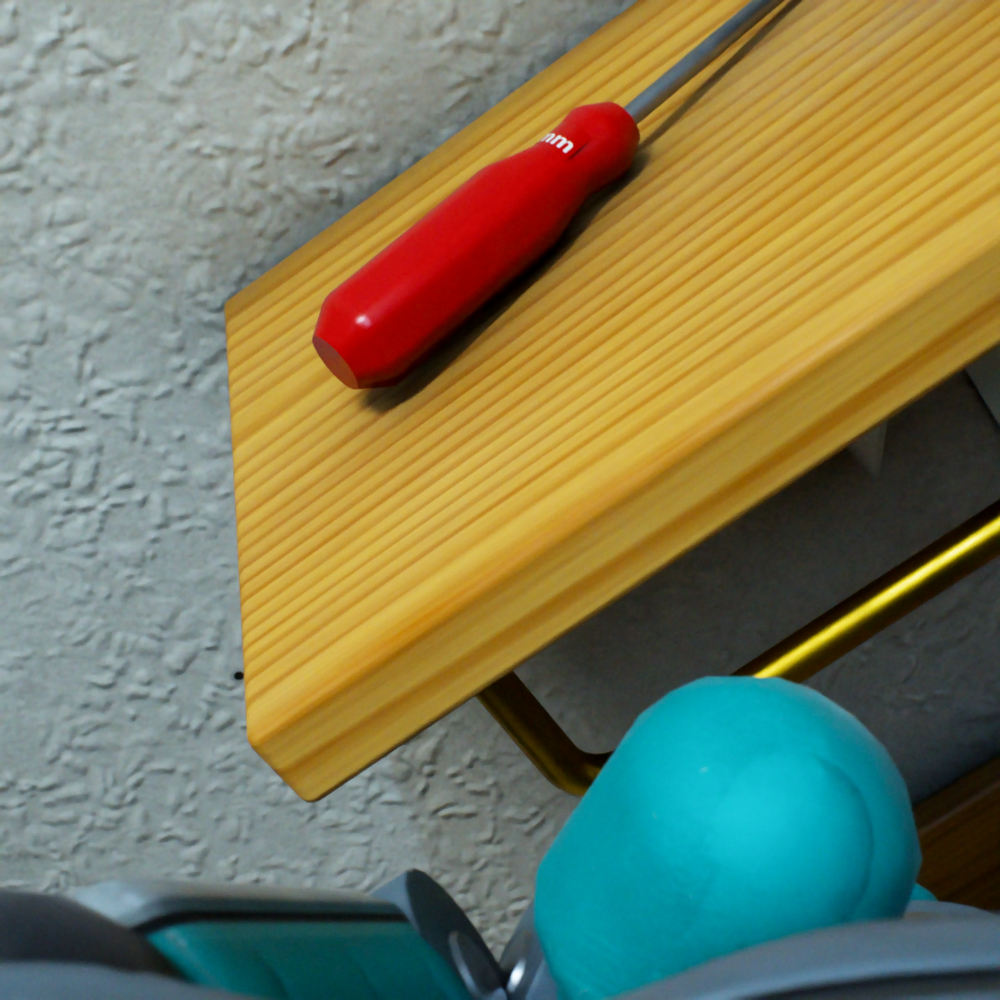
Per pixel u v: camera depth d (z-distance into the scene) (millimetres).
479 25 514
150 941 68
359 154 526
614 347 341
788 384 294
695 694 103
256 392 452
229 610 592
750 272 330
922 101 342
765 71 407
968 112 327
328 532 356
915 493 617
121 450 558
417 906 105
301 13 504
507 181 385
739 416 296
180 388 551
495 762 641
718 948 96
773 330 307
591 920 102
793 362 295
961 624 648
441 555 318
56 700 596
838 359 294
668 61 455
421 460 356
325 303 377
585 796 108
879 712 661
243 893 80
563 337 360
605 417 321
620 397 323
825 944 50
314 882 652
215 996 51
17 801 613
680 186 384
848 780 97
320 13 505
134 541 573
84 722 602
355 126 522
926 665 654
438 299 377
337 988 79
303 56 510
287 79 512
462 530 321
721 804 95
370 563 333
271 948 76
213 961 69
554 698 632
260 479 402
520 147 475
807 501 611
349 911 92
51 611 580
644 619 623
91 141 511
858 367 295
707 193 372
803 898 94
